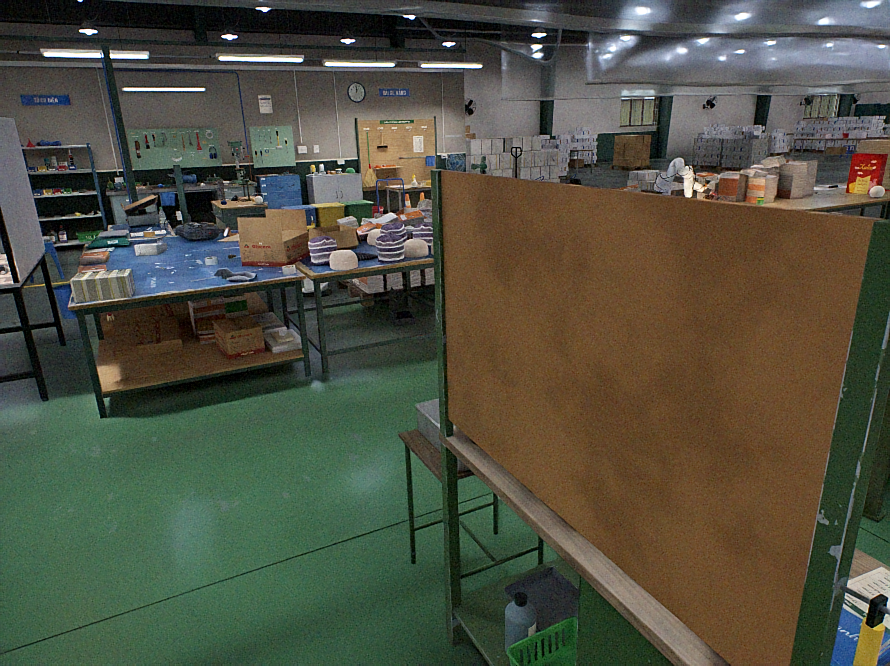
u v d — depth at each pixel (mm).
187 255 5098
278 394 4268
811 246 780
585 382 1244
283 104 10825
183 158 10317
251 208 7525
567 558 1396
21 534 2864
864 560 1344
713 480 989
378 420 3849
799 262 798
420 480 3189
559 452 1373
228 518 2928
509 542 2702
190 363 4339
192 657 2168
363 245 5330
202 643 2225
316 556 2651
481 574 2517
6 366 4937
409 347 5090
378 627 2269
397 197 12249
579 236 1183
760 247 844
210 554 2685
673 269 988
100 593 2482
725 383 935
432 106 12063
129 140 9902
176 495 3126
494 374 1580
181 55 9884
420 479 3198
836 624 852
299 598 2419
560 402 1336
